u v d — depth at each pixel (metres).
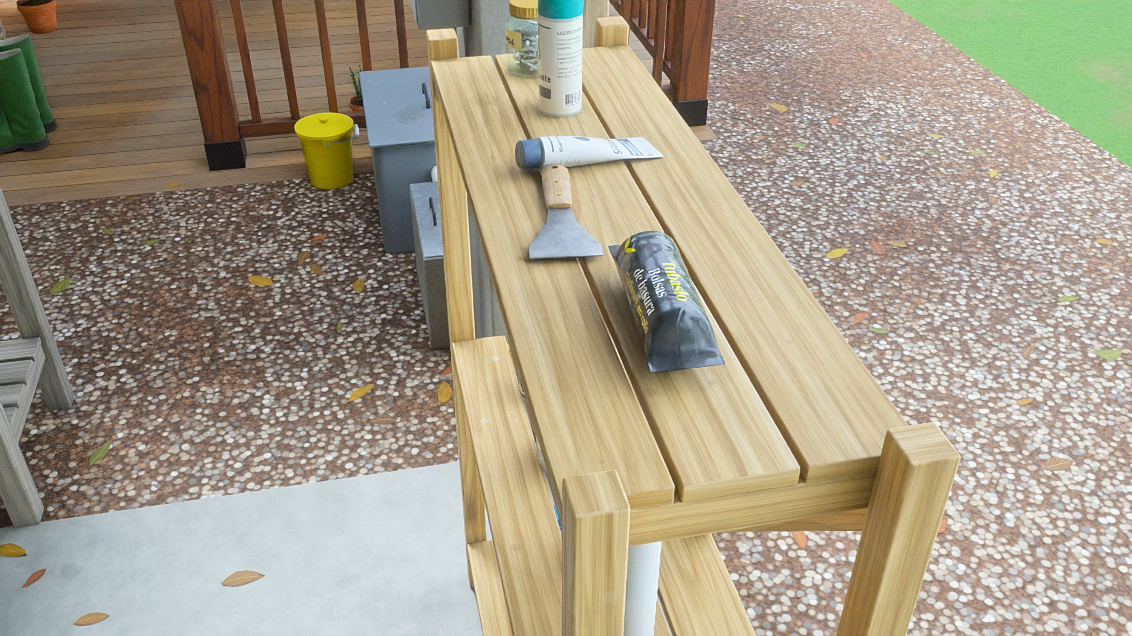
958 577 2.205
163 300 3.065
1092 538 2.296
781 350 0.929
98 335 2.921
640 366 0.910
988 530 2.315
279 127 3.747
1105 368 2.796
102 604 2.147
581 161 1.213
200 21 3.441
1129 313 3.008
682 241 1.085
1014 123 4.077
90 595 2.167
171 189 3.632
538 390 0.883
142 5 5.237
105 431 2.588
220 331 2.937
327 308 3.031
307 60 4.626
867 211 3.501
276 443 2.552
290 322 2.973
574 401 0.871
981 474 2.462
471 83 1.431
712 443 0.828
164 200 3.566
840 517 0.970
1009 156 3.840
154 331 2.937
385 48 4.746
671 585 1.361
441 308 2.789
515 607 1.331
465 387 1.698
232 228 3.410
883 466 0.810
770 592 2.172
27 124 3.822
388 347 2.875
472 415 1.641
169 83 4.411
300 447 2.540
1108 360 2.825
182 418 2.629
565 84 1.315
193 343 2.890
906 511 0.796
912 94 4.311
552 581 1.366
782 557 2.251
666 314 0.872
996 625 2.103
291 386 2.734
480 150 1.261
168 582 2.195
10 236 2.368
